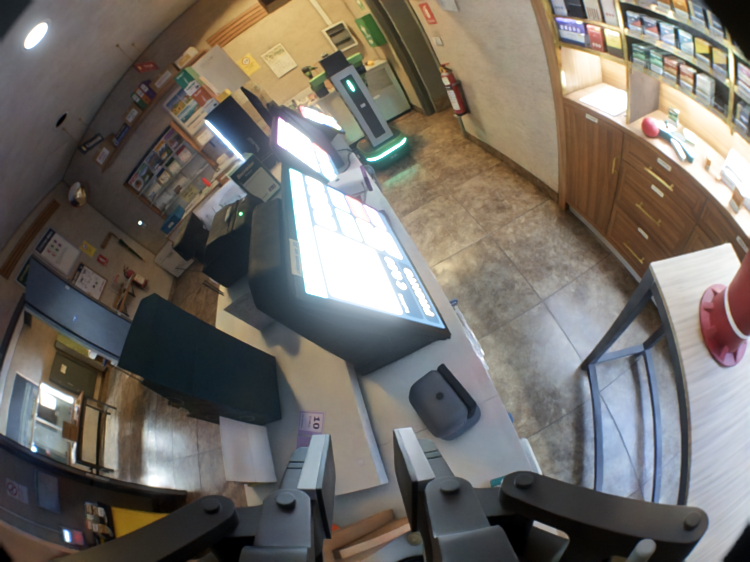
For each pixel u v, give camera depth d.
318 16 2.187
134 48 1.400
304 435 0.508
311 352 0.608
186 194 3.502
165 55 1.874
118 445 3.063
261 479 0.446
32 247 1.600
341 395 0.518
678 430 0.595
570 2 0.397
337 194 0.483
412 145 2.763
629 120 0.605
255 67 2.520
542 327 1.309
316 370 0.576
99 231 2.922
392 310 0.324
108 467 3.015
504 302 1.492
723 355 0.196
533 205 1.687
